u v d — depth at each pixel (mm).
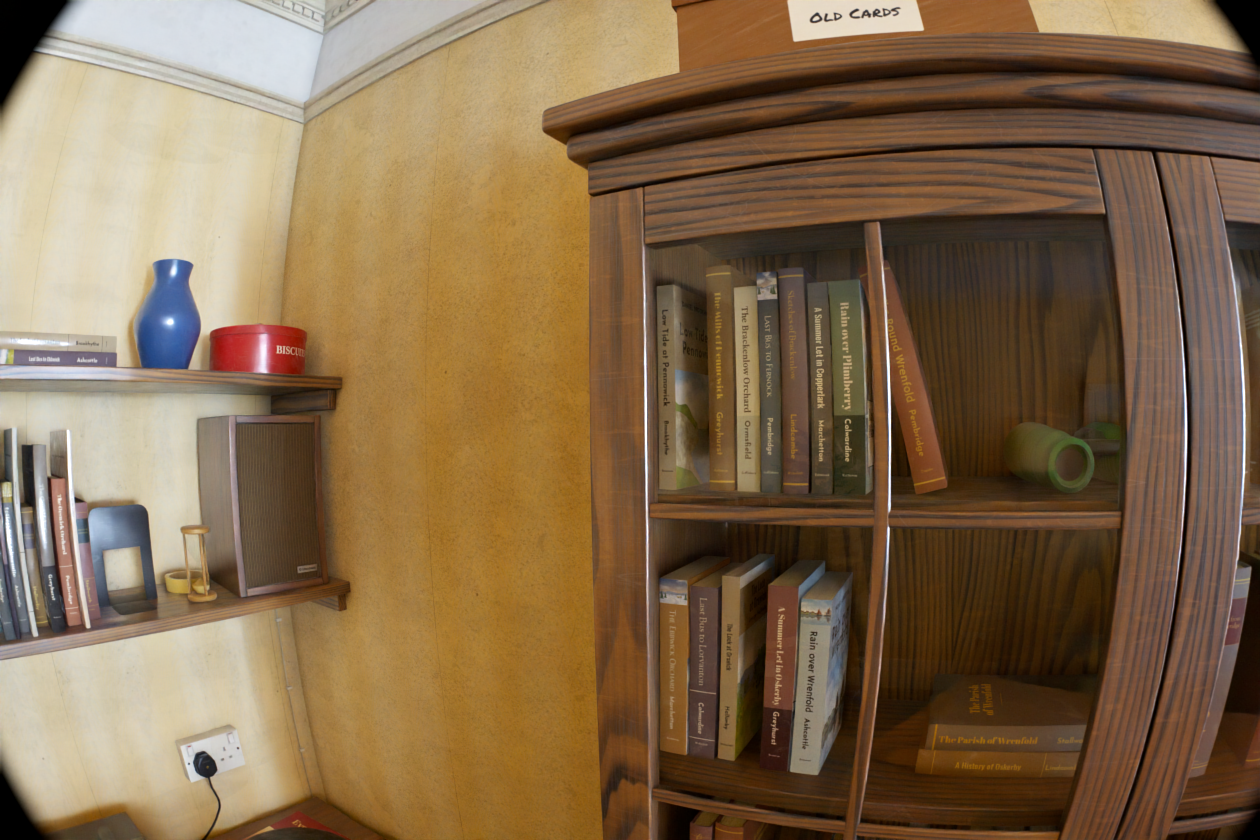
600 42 838
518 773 935
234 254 1093
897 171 394
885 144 396
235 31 980
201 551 873
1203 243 290
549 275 880
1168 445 312
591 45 845
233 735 1015
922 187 387
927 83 364
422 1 1031
